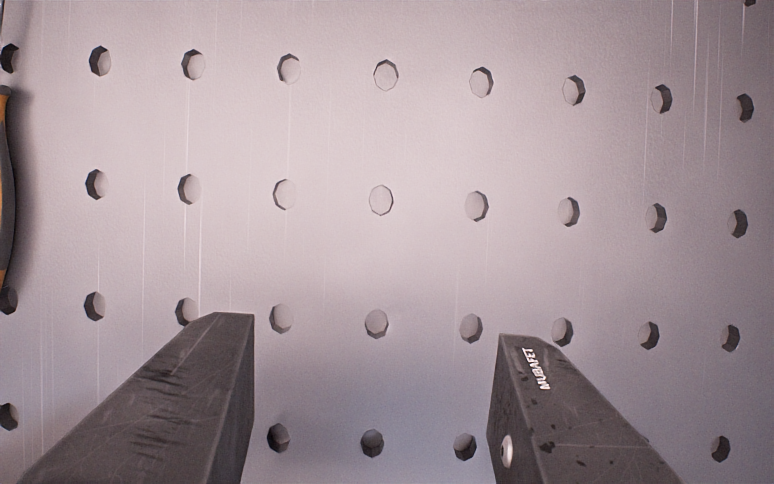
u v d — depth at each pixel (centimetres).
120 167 33.7
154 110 33.7
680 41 34.6
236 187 34.1
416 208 34.5
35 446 34.4
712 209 35.2
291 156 34.1
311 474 35.1
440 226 34.6
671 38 34.5
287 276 34.4
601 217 34.9
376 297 34.7
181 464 11.9
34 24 33.1
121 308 34.2
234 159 34.0
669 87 34.7
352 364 34.8
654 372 35.5
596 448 13.4
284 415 34.8
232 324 16.2
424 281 34.7
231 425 14.0
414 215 34.5
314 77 33.9
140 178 33.8
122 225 33.9
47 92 33.4
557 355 16.4
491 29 34.1
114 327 34.2
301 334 34.6
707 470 36.0
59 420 34.4
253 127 33.9
